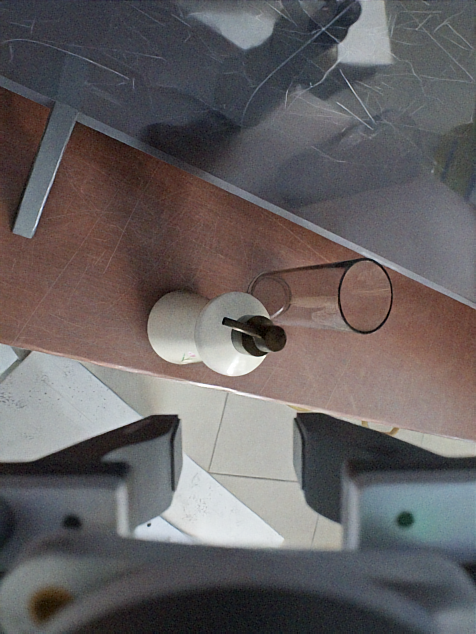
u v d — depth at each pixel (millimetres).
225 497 603
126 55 253
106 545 50
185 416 1087
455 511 66
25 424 476
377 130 266
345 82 231
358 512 66
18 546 66
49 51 266
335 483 114
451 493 65
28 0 226
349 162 312
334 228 448
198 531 584
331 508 115
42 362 482
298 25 201
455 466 71
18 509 66
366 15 186
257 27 208
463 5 169
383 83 224
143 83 277
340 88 237
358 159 304
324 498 117
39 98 329
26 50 271
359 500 65
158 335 420
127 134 353
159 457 118
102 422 517
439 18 178
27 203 371
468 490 65
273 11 196
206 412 1115
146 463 115
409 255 471
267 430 1208
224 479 1147
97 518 66
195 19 212
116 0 212
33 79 303
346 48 207
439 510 66
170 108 299
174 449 123
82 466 73
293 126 284
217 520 598
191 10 207
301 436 124
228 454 1151
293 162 332
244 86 256
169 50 240
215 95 271
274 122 285
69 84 299
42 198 371
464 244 404
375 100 239
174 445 123
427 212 359
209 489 590
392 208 368
